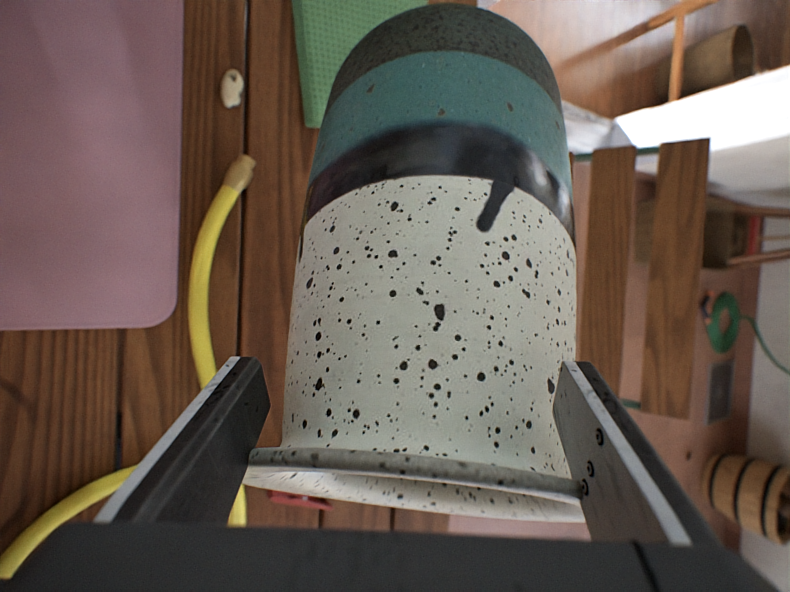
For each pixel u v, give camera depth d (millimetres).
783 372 2531
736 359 2723
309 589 50
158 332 348
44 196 303
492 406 124
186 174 352
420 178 153
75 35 307
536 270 149
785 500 2287
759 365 2626
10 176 293
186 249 355
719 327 2576
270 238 392
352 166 168
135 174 330
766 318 2602
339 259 151
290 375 155
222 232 370
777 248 2565
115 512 73
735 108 1495
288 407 150
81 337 322
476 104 171
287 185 397
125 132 325
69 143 308
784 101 1385
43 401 312
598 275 667
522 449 124
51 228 306
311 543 55
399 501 210
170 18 337
